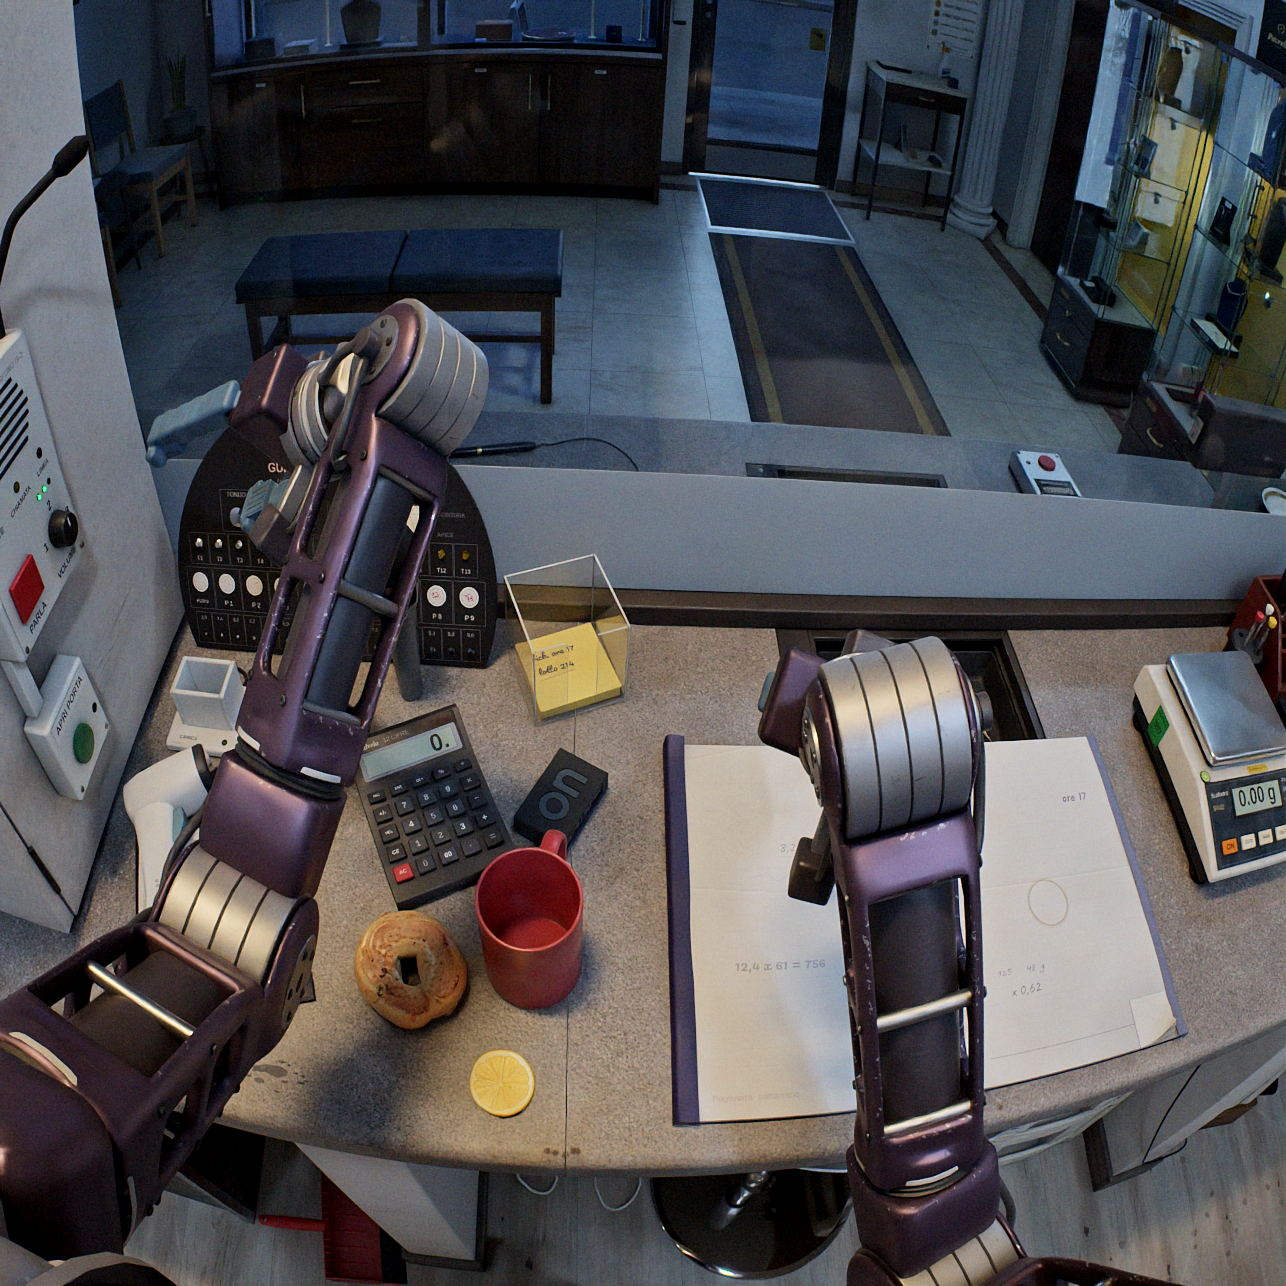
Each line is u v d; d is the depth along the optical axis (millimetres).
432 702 848
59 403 601
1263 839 669
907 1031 336
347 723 454
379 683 463
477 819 735
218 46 4085
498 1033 611
